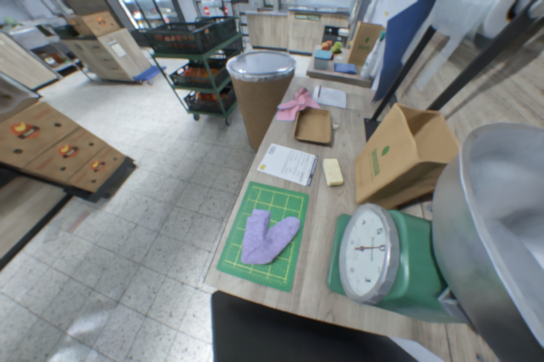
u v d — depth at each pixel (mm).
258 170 522
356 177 507
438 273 161
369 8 1313
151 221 1266
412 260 169
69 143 999
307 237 410
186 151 1712
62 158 978
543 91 184
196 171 1564
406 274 163
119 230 1210
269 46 3431
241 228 416
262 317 337
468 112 292
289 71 946
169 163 1616
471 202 74
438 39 410
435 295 153
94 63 2335
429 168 255
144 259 1101
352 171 528
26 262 1030
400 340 341
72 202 1330
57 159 954
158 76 2809
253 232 389
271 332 282
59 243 1123
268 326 303
